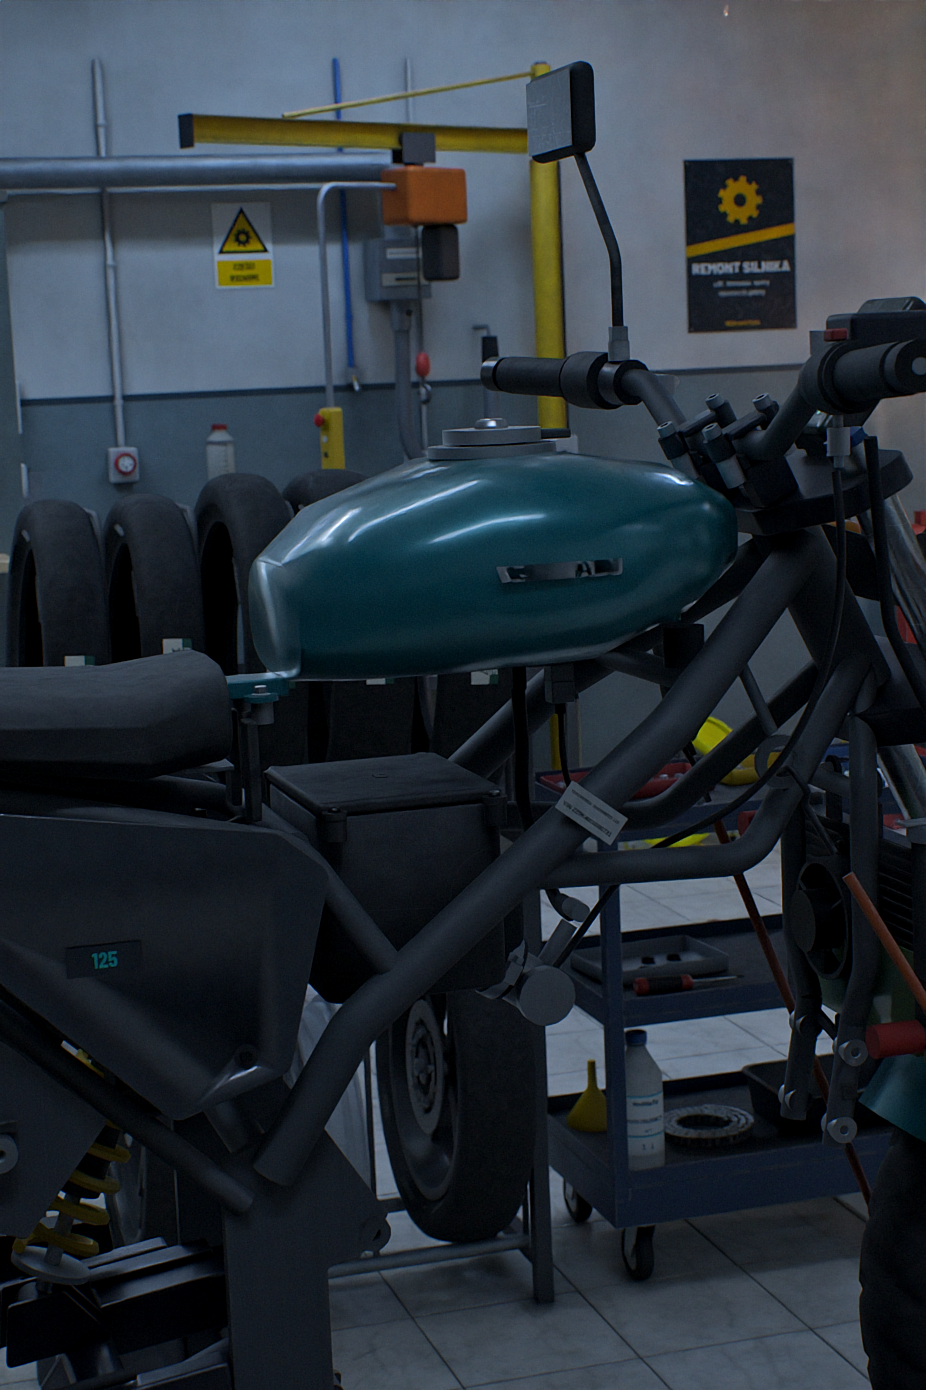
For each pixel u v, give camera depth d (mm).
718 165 8492
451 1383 3832
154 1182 3789
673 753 1679
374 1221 1691
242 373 8092
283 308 8105
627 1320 4048
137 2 7841
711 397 1852
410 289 8012
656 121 8409
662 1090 4187
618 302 1970
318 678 1668
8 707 1566
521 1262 4323
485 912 1652
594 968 4293
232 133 7259
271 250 8066
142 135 7898
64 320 7898
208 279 8019
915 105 8688
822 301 8677
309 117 8051
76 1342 1723
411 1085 4245
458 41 8167
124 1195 4181
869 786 1798
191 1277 1805
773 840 1757
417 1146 4327
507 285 8324
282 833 1632
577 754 7707
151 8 7856
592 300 8422
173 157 7800
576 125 2009
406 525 1625
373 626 1620
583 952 4408
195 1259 1834
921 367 1399
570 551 1622
